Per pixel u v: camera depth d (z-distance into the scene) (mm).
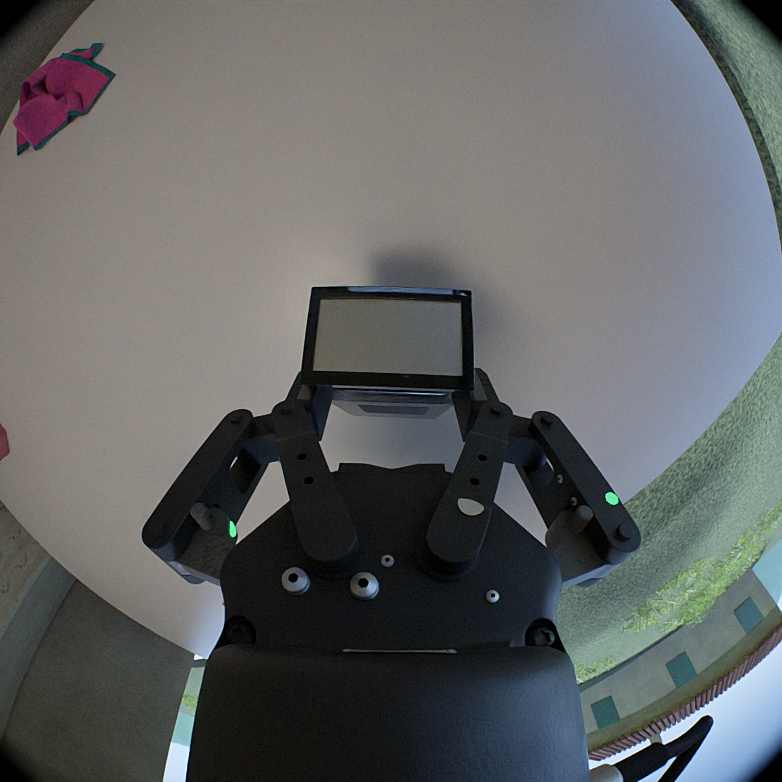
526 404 298
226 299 241
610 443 329
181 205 199
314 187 206
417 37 143
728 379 299
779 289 225
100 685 1210
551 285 246
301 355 267
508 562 60
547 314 258
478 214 220
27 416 278
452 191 211
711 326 261
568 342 270
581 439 323
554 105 169
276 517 70
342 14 126
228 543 72
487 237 228
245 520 357
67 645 1230
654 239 221
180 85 143
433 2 120
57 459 314
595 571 62
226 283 235
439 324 114
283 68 152
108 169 167
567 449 87
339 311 116
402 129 187
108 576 471
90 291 220
